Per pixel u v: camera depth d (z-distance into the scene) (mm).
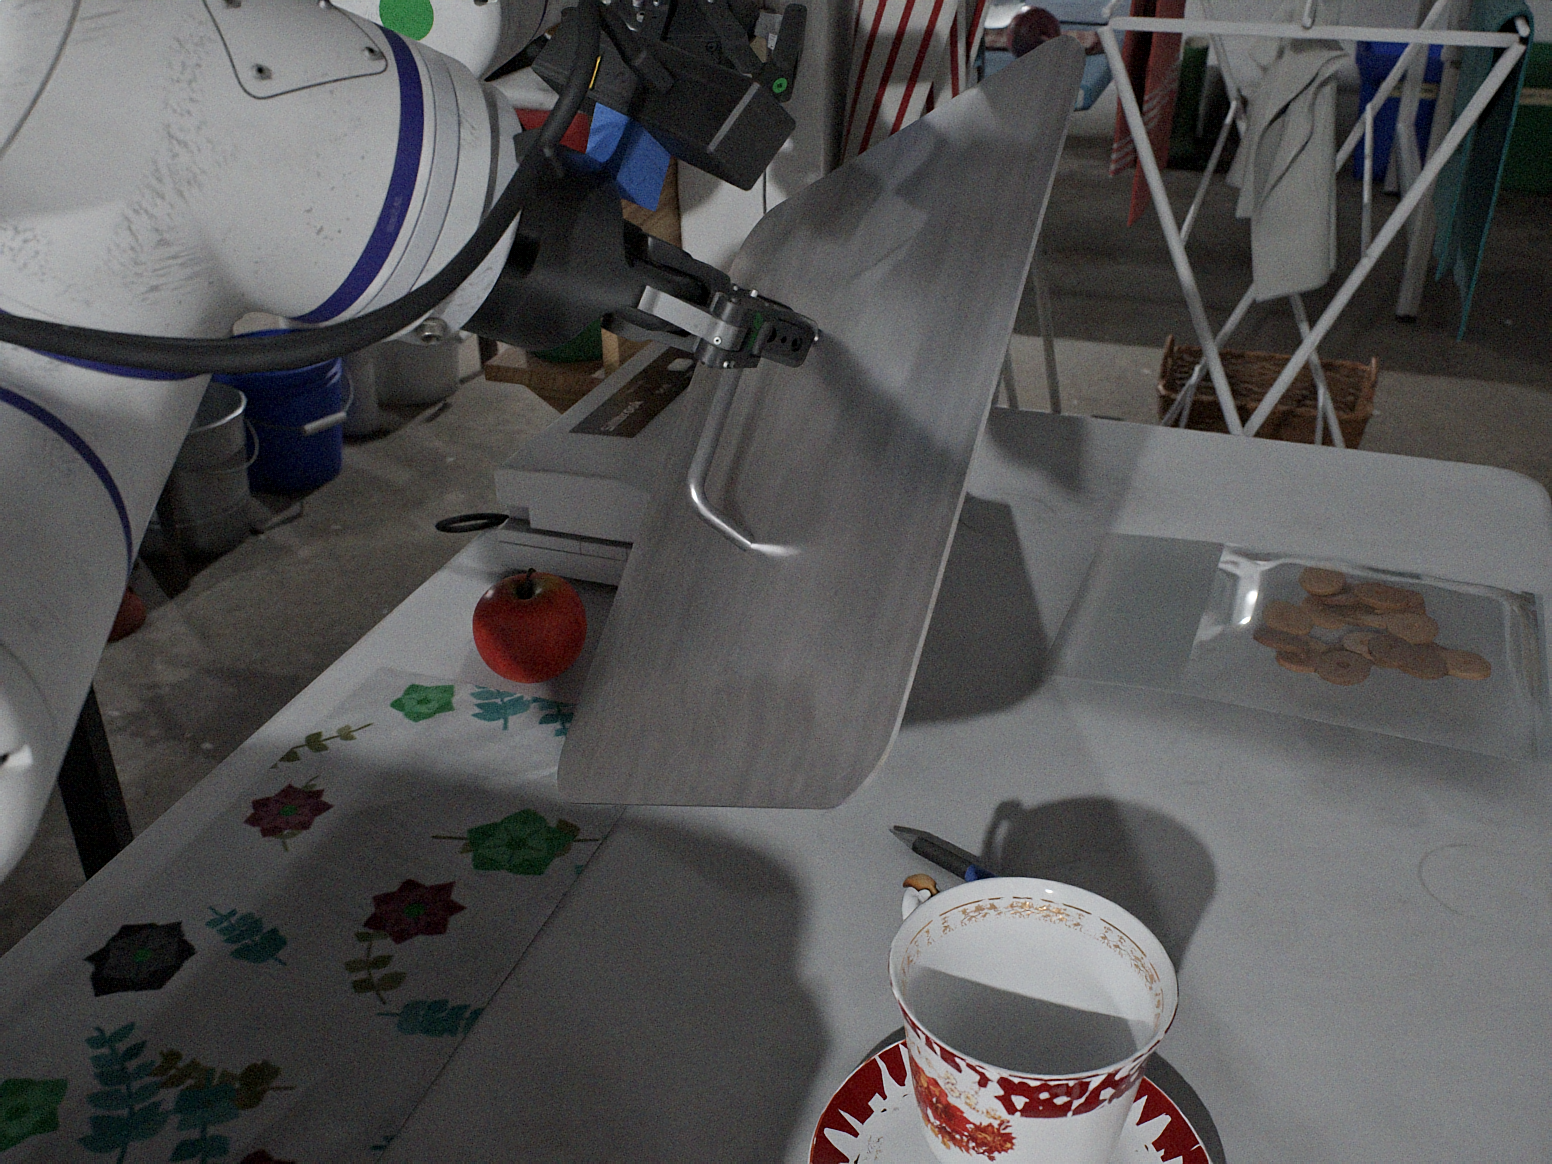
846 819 812
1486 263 4159
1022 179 580
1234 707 903
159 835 805
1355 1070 656
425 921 742
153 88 410
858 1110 619
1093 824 806
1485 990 697
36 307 430
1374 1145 621
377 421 3196
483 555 1080
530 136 499
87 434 434
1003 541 1092
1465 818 808
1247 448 1231
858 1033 677
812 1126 632
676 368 1160
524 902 754
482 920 742
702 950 725
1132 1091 523
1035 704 907
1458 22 2104
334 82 448
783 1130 630
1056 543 1088
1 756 344
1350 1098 643
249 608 2550
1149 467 1201
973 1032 594
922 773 847
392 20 816
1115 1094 511
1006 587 1033
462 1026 681
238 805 826
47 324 426
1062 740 874
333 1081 654
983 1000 590
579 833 801
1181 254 1793
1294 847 788
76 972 714
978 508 1139
